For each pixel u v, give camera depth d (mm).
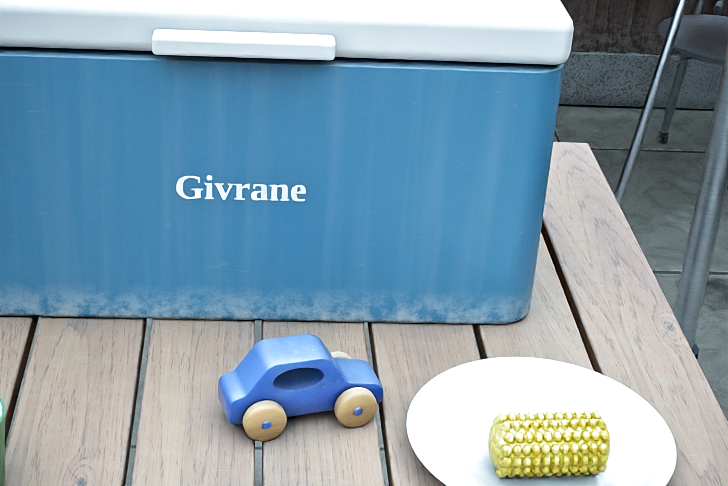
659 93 3593
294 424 1051
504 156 1115
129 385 1083
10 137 1076
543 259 1308
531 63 1082
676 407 1104
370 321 1185
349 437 1041
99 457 1000
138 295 1154
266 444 1027
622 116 3553
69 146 1084
